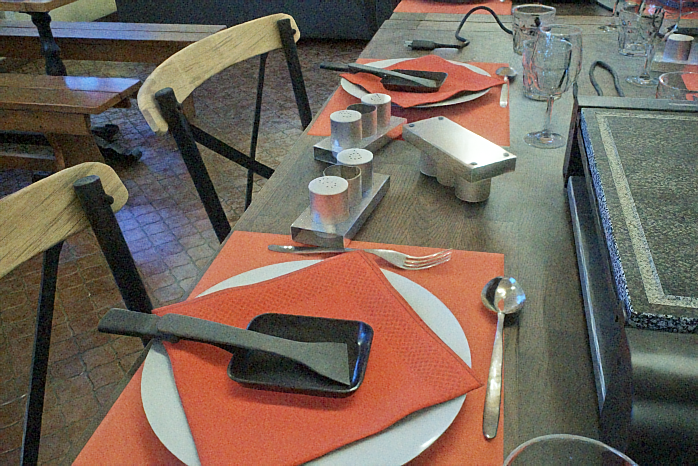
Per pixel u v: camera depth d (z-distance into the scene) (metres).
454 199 0.757
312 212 0.678
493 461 0.435
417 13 1.598
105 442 0.458
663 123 0.645
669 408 0.354
